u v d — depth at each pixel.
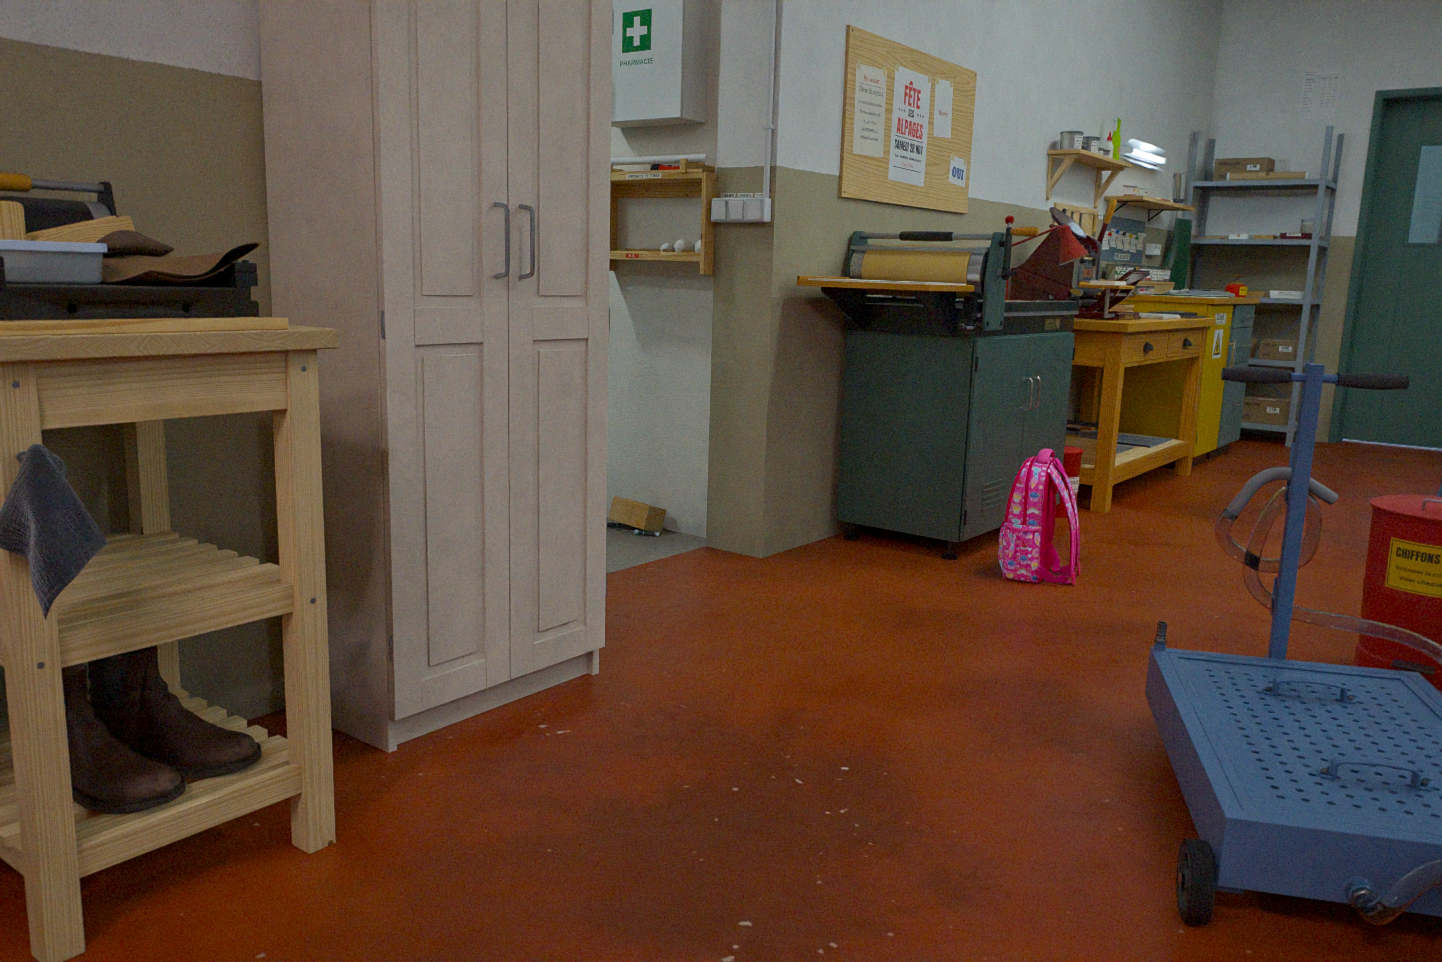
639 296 4.119
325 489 2.226
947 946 1.637
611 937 1.632
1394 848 1.622
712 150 3.835
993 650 2.948
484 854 1.849
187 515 2.184
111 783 1.641
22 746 1.465
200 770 1.750
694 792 2.092
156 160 2.044
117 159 1.990
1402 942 1.685
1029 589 3.541
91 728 1.686
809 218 3.762
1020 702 2.591
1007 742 2.365
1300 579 3.772
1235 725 2.032
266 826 1.916
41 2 1.861
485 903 1.707
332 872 1.779
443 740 2.283
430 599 2.223
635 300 4.133
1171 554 4.063
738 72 3.611
